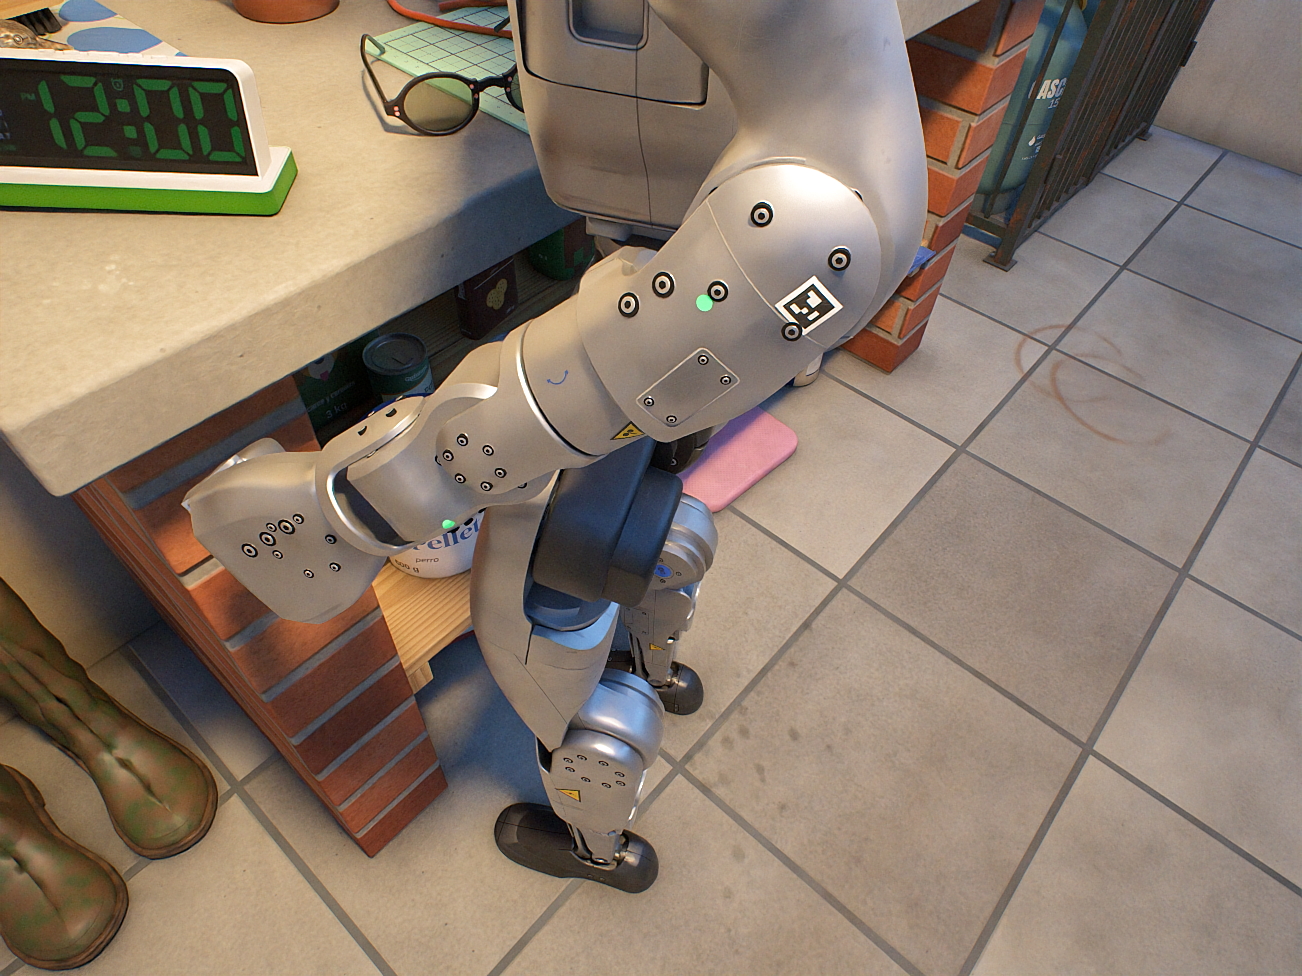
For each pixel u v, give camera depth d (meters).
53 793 1.039
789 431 1.477
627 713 0.714
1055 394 1.616
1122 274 1.898
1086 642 1.249
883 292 0.252
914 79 1.273
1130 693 1.196
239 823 1.025
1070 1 1.531
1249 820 1.082
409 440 0.328
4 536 0.963
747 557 1.326
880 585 1.301
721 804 1.067
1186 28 2.079
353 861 1.002
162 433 0.427
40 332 0.406
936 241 1.406
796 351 0.262
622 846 0.978
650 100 0.336
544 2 0.320
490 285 1.150
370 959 0.936
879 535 1.368
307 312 0.455
